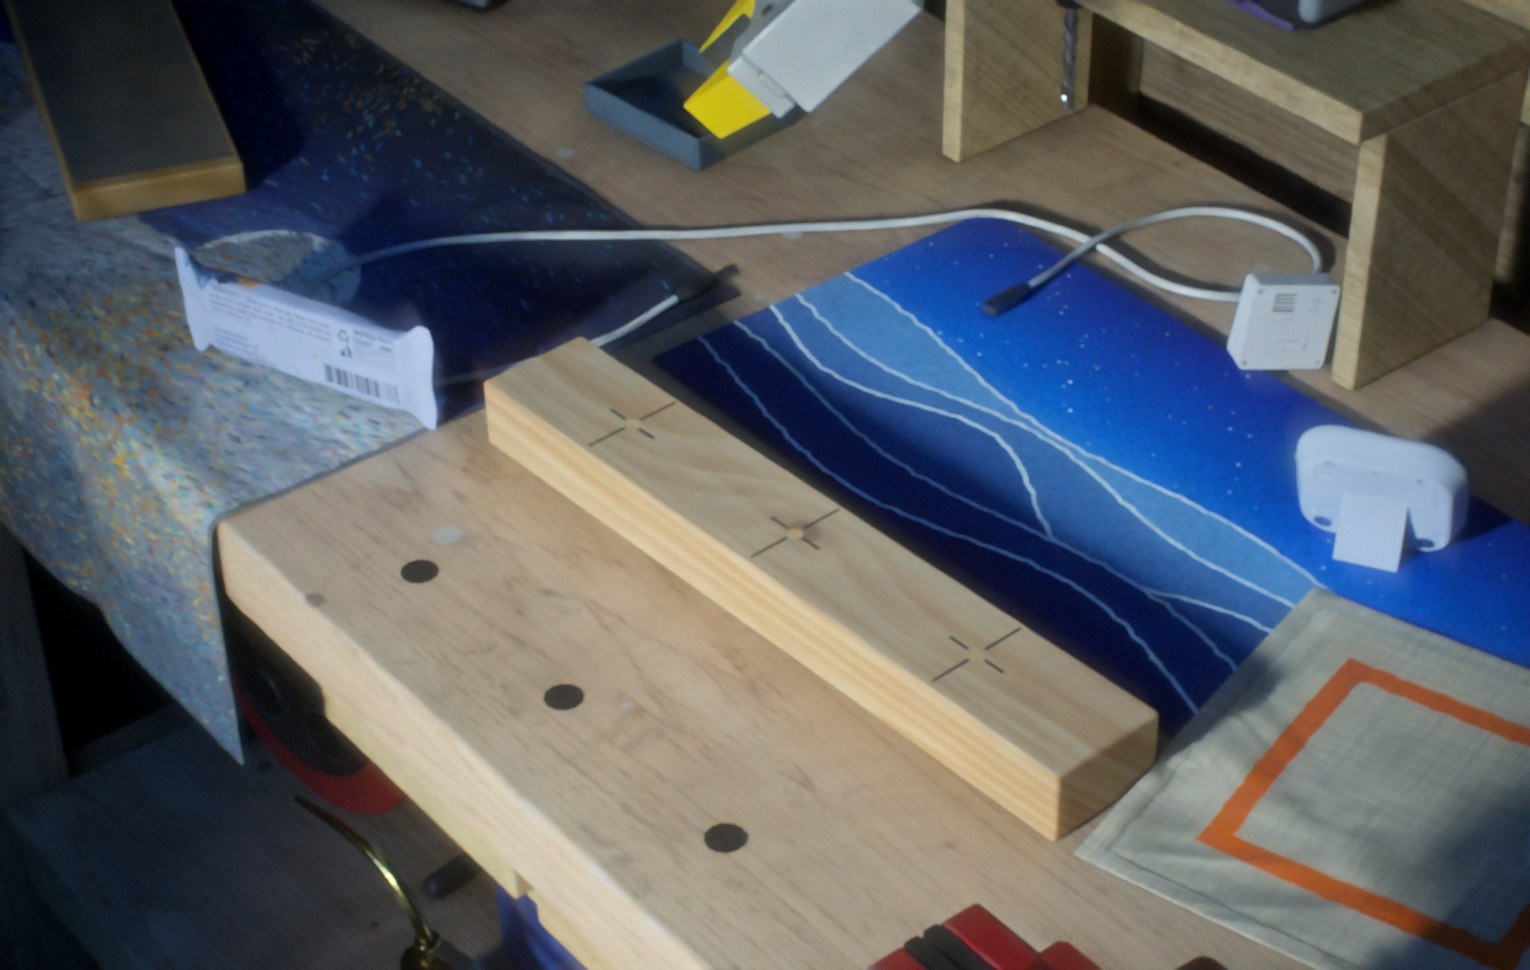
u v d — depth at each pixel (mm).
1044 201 1677
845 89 1786
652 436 1431
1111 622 1365
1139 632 1359
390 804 2102
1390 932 1205
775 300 1599
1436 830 1249
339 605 1391
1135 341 1553
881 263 1620
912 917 1218
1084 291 1593
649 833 1261
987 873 1239
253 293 1510
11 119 1766
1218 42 1467
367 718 1386
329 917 2122
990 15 1668
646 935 1226
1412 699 1317
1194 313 1581
